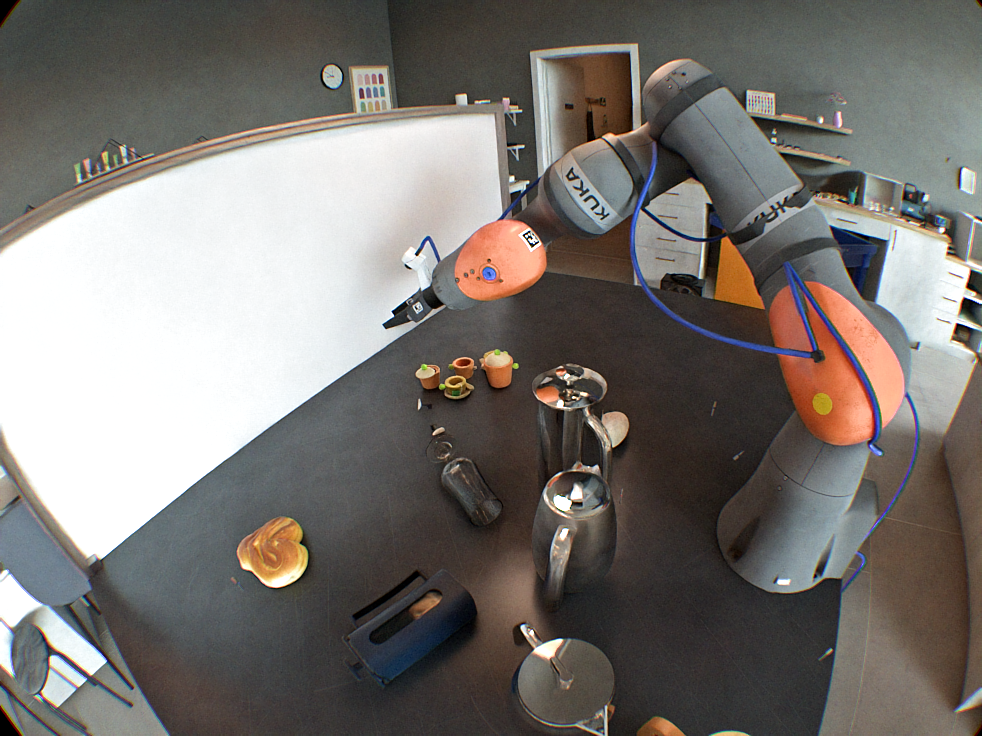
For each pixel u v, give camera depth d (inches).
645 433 36.40
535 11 126.70
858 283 59.53
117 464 26.60
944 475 53.58
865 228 88.95
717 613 21.41
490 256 26.64
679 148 19.61
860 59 77.09
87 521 23.80
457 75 156.96
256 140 31.06
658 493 30.49
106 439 25.56
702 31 102.95
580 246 182.71
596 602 23.56
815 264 16.17
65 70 56.44
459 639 22.15
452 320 58.77
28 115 51.54
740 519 24.12
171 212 27.31
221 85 108.51
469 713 18.11
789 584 21.04
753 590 22.15
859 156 94.78
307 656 20.81
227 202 31.61
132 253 25.23
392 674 18.94
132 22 68.82
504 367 42.55
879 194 94.07
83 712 25.82
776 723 14.35
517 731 14.23
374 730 17.08
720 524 26.40
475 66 150.99
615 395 41.51
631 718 16.93
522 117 153.64
